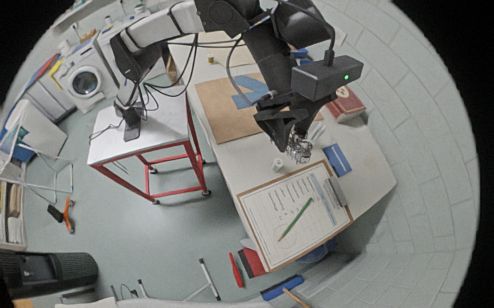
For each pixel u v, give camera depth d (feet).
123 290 3.633
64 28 1.966
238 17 0.426
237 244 4.186
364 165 1.710
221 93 1.826
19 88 2.180
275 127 0.849
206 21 0.483
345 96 1.722
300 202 1.529
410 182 1.493
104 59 3.800
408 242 1.662
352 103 1.699
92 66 3.499
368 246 2.656
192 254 4.060
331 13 1.274
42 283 1.569
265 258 1.387
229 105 1.777
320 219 1.495
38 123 2.975
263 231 1.445
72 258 2.875
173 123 1.906
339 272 2.744
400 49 0.797
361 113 1.940
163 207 4.327
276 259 1.386
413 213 1.524
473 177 0.460
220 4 0.380
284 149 0.934
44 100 3.376
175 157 3.998
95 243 3.903
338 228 1.479
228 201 4.461
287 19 0.409
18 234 3.035
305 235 1.451
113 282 3.661
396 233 1.909
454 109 0.507
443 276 0.692
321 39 0.431
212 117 1.721
